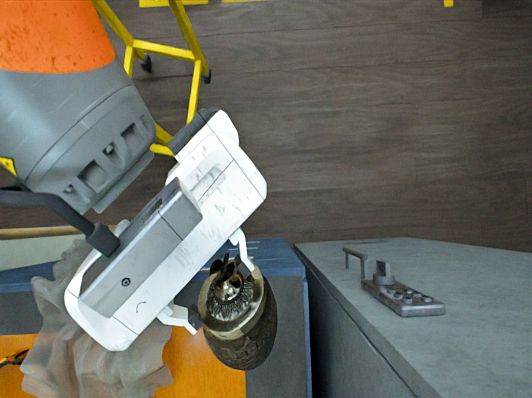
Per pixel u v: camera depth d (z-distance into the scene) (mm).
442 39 1486
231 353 283
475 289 431
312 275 764
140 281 186
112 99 189
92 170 187
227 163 242
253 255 739
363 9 1491
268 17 1491
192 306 288
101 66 186
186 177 233
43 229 943
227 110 1476
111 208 1462
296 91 1479
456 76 1480
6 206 1463
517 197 1460
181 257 248
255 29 1489
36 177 178
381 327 309
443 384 202
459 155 1467
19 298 503
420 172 1465
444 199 1460
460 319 318
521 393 187
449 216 1458
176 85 1481
